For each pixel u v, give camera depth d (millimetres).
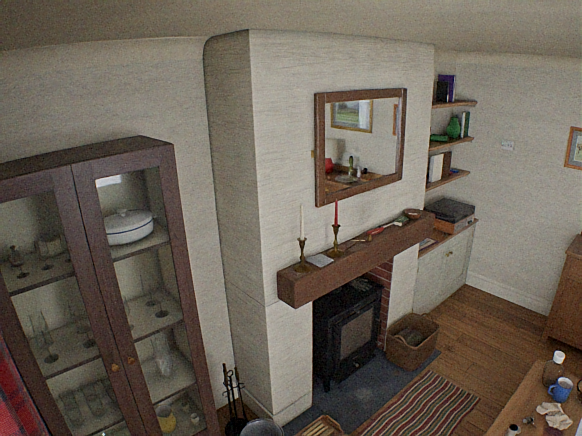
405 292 3031
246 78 1604
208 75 1831
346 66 1915
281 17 1202
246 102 1652
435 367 2874
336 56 1851
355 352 2715
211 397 1975
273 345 2152
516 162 3249
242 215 1939
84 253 1343
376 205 2422
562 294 2785
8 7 594
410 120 2418
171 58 1728
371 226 2450
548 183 3069
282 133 1771
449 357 2965
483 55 3151
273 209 1867
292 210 1952
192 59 1802
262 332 2129
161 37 1573
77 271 1342
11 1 557
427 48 2338
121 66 1593
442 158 3287
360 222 2359
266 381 2277
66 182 1234
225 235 2143
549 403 1504
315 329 2550
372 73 2058
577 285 2671
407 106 2356
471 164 3605
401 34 1815
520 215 3350
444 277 3542
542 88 2878
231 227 2063
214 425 2051
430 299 3469
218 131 1899
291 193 1914
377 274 2910
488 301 3653
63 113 1492
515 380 2651
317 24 1425
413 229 2522
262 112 1665
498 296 3716
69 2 662
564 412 1499
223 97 1781
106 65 1549
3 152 1372
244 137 1737
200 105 1905
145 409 1710
